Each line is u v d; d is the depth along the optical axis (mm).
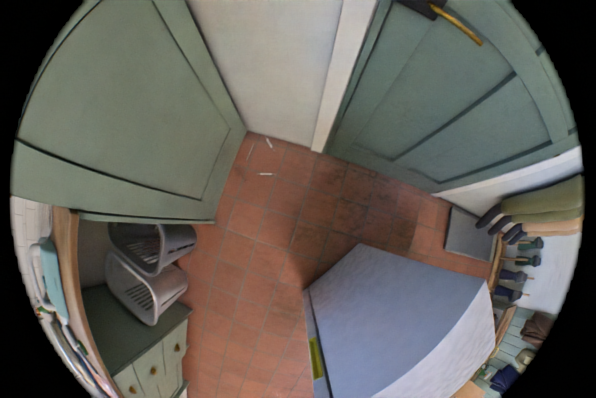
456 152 566
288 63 481
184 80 421
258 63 505
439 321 217
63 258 127
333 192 1077
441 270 334
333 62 413
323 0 231
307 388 843
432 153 643
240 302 968
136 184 377
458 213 1062
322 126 793
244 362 885
